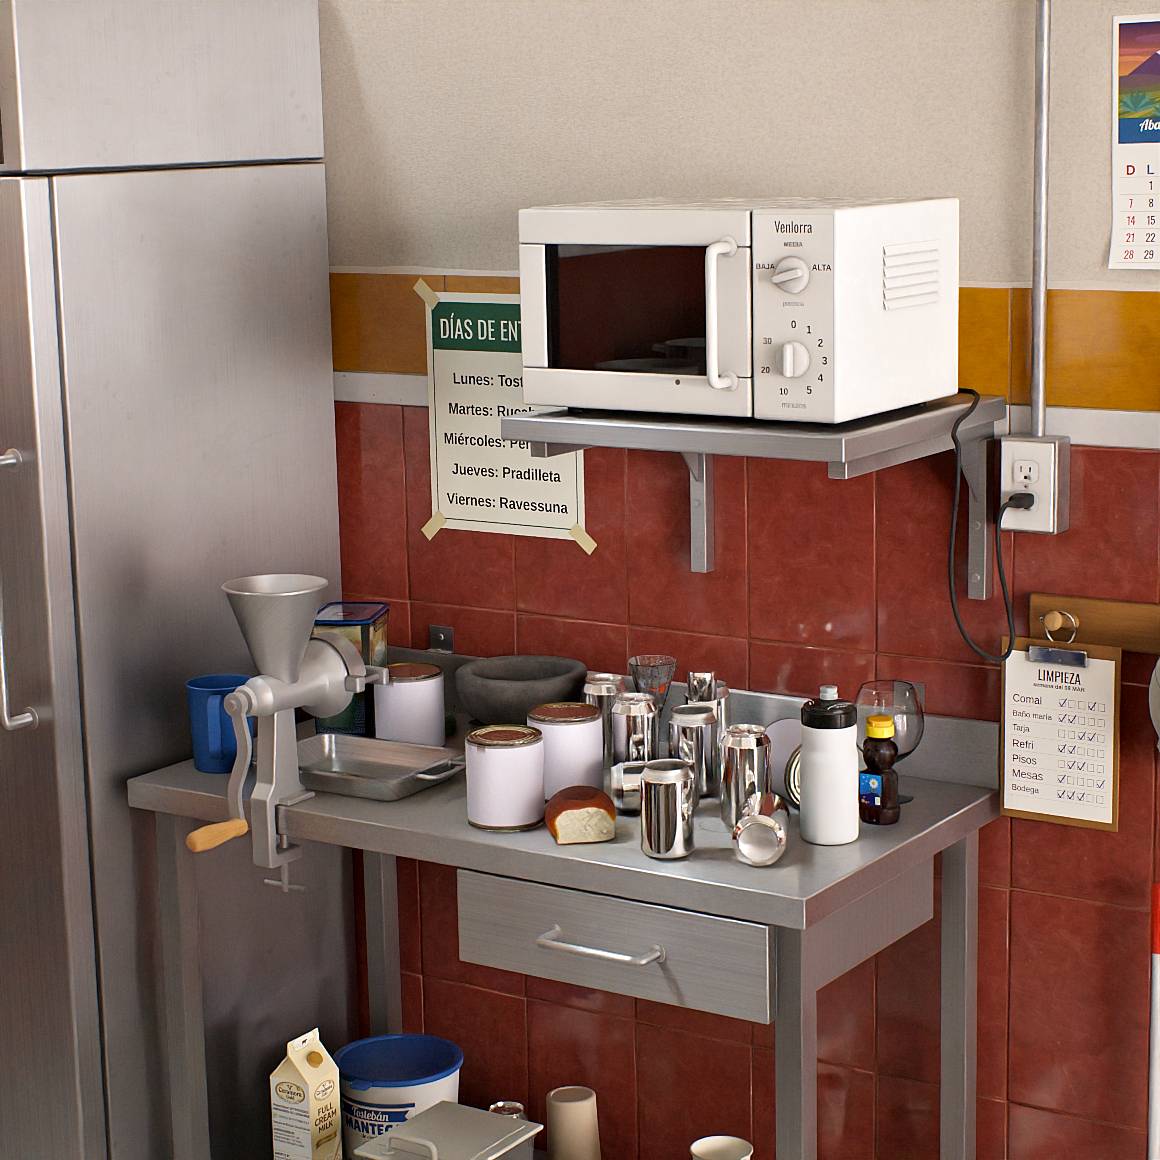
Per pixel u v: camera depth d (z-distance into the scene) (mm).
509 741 3212
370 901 3959
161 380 3552
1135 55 3119
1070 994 3379
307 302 3803
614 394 3100
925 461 3367
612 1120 3851
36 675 3443
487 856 3180
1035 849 3372
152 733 3599
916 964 3505
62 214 3365
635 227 3043
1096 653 3219
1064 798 3277
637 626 3674
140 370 3515
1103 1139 3388
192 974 3582
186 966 3570
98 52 3394
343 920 4008
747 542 3545
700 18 3453
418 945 4010
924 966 3498
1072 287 3210
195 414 3617
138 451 3525
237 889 3785
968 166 3269
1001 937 3423
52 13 3318
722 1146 3602
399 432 3857
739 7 3416
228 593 3317
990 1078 3470
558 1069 3893
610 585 3686
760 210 2947
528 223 3129
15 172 3312
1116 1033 3351
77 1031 3526
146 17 3465
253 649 3337
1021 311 3253
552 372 3146
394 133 3776
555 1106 3721
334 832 3318
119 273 3464
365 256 3846
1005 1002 3437
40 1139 3600
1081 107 3170
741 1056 3697
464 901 3216
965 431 3226
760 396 2987
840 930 3134
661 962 3059
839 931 3132
